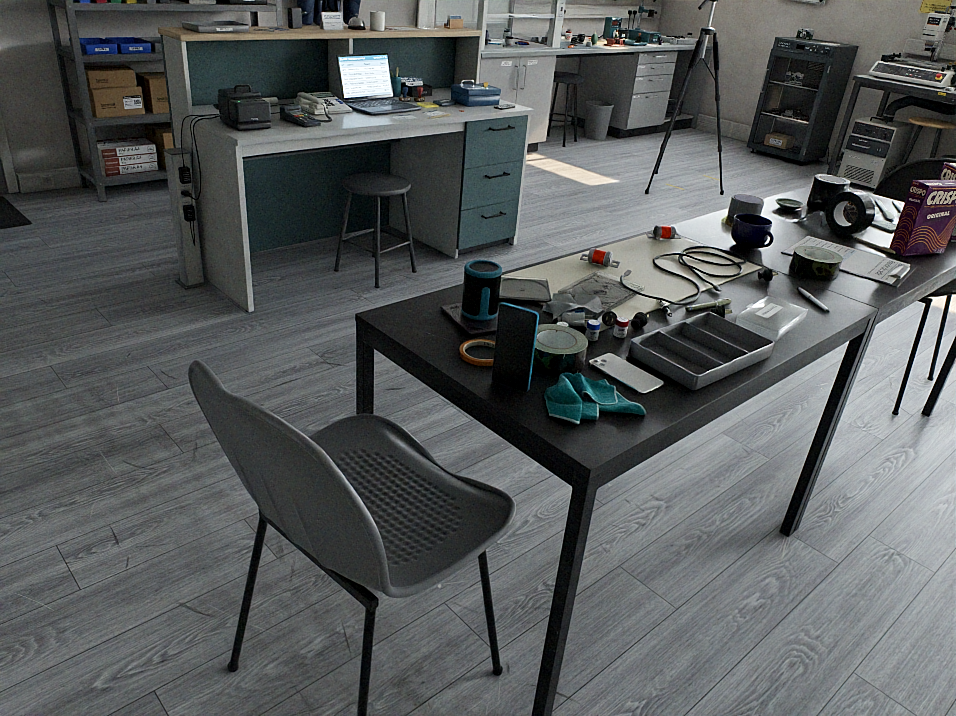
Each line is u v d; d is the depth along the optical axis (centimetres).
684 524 221.6
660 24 742.6
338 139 312.2
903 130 563.3
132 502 211.6
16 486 213.6
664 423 132.4
